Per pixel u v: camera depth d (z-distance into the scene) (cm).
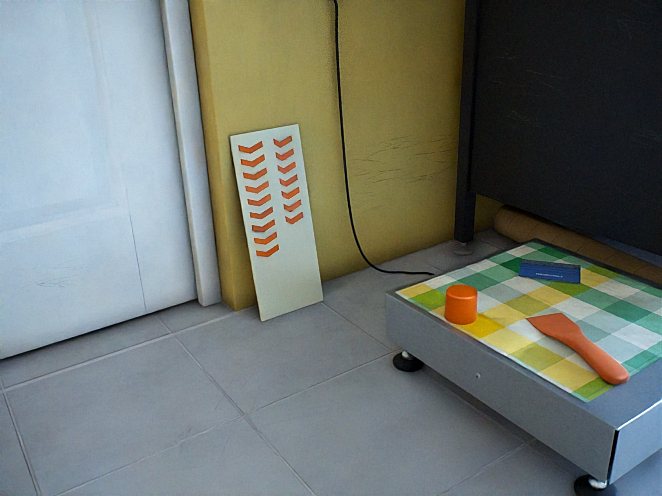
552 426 83.8
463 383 97.1
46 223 115.3
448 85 146.5
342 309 132.4
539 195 132.7
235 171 121.0
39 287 117.5
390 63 135.2
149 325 129.0
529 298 104.8
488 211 168.7
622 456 78.1
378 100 136.6
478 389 94.5
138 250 126.1
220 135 118.4
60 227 116.3
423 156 149.1
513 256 120.1
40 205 113.3
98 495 87.0
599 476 79.2
